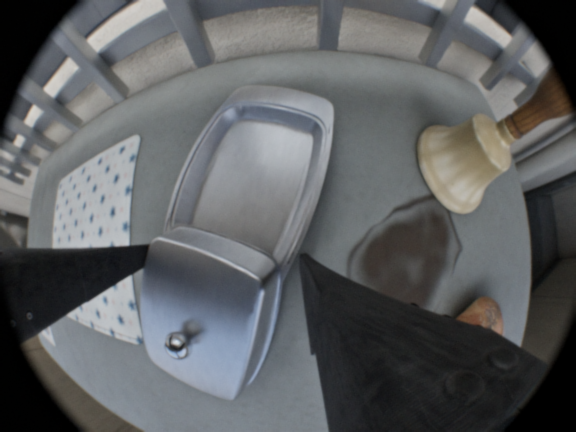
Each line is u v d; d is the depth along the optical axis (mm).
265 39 149
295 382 103
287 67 151
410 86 145
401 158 130
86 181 140
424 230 119
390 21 115
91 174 141
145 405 93
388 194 125
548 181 540
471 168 90
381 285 113
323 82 146
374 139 133
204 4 72
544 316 389
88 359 100
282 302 115
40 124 80
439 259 113
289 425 93
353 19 122
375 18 115
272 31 140
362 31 136
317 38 113
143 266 90
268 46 159
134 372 102
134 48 85
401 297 110
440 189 115
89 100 140
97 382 92
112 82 99
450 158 103
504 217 116
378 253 117
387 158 130
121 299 115
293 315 113
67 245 127
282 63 153
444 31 72
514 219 114
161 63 146
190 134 140
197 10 74
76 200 137
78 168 146
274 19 125
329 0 72
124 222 127
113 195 133
